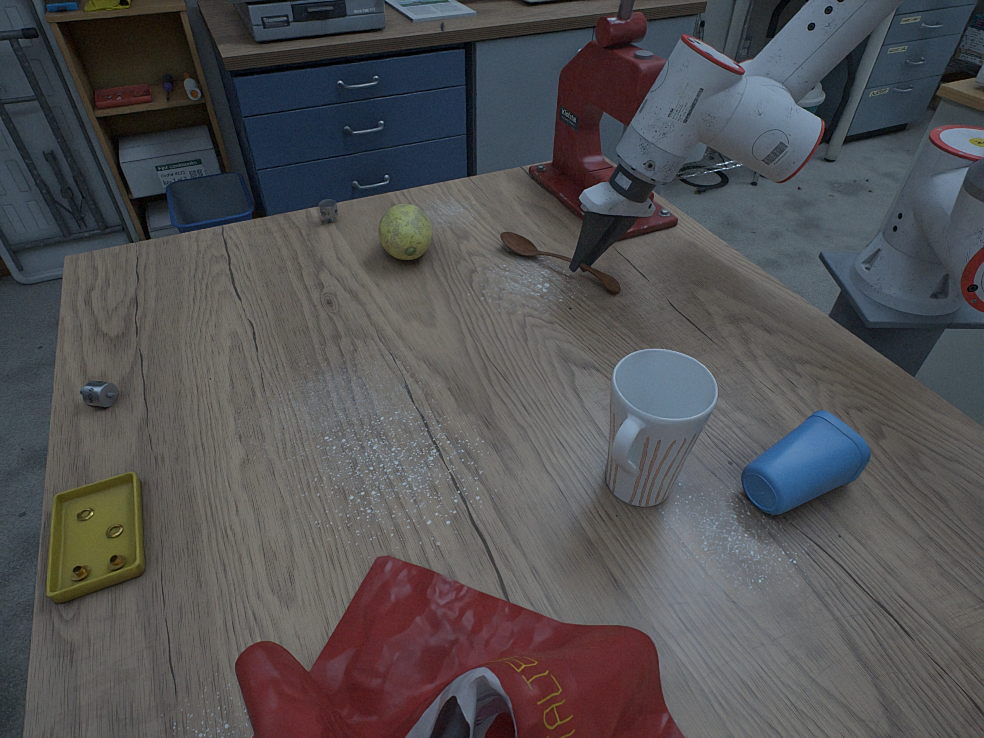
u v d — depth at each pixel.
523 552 0.546
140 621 0.498
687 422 0.485
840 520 0.572
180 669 0.471
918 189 0.796
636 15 0.854
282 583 0.523
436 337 0.764
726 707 0.453
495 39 1.943
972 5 3.058
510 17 1.979
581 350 0.748
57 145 2.153
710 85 0.656
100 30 2.047
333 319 0.789
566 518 0.572
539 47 2.019
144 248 0.911
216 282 0.848
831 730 0.442
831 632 0.495
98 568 0.529
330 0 1.741
